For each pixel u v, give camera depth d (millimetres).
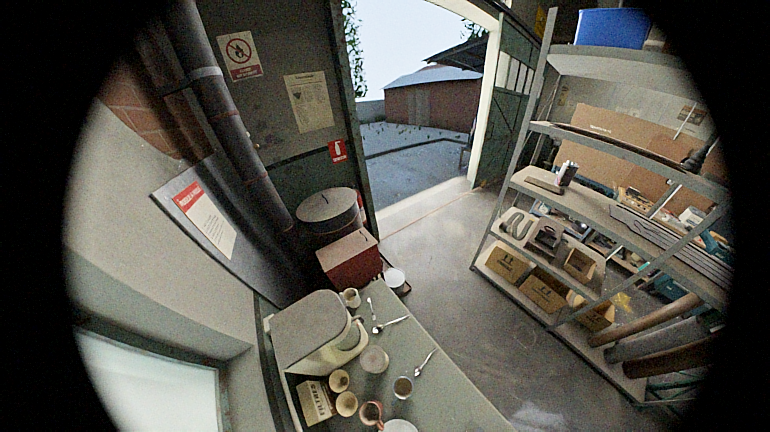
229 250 491
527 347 1126
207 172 512
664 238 491
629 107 1634
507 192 2937
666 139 797
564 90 2396
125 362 123
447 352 1198
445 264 1837
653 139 901
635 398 575
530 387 915
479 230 2201
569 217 1951
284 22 572
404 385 526
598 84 1854
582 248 1072
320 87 930
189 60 267
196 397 216
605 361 823
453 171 3725
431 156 4624
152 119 249
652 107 1333
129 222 164
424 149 5228
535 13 1362
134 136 190
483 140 2292
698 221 691
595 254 1011
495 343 1196
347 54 807
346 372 569
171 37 201
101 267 101
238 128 499
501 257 1445
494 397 919
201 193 428
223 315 338
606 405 669
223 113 427
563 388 848
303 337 398
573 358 976
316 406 382
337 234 982
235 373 330
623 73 371
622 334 700
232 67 572
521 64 1797
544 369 979
